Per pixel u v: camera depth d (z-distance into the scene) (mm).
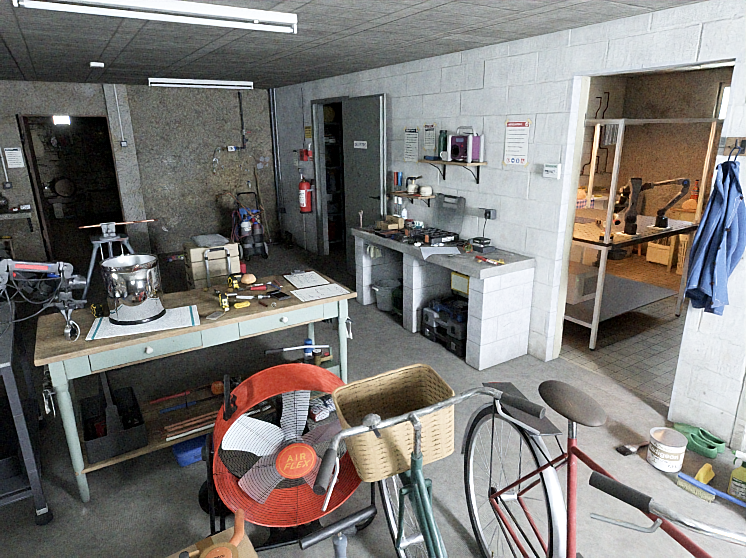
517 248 3740
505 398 1274
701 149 5829
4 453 2234
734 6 2350
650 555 2038
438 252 3799
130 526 2222
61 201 10016
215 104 7009
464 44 3589
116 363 2294
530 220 3590
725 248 2422
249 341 4125
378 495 2382
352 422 1594
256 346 4028
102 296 5300
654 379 3426
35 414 2741
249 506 2084
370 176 5110
